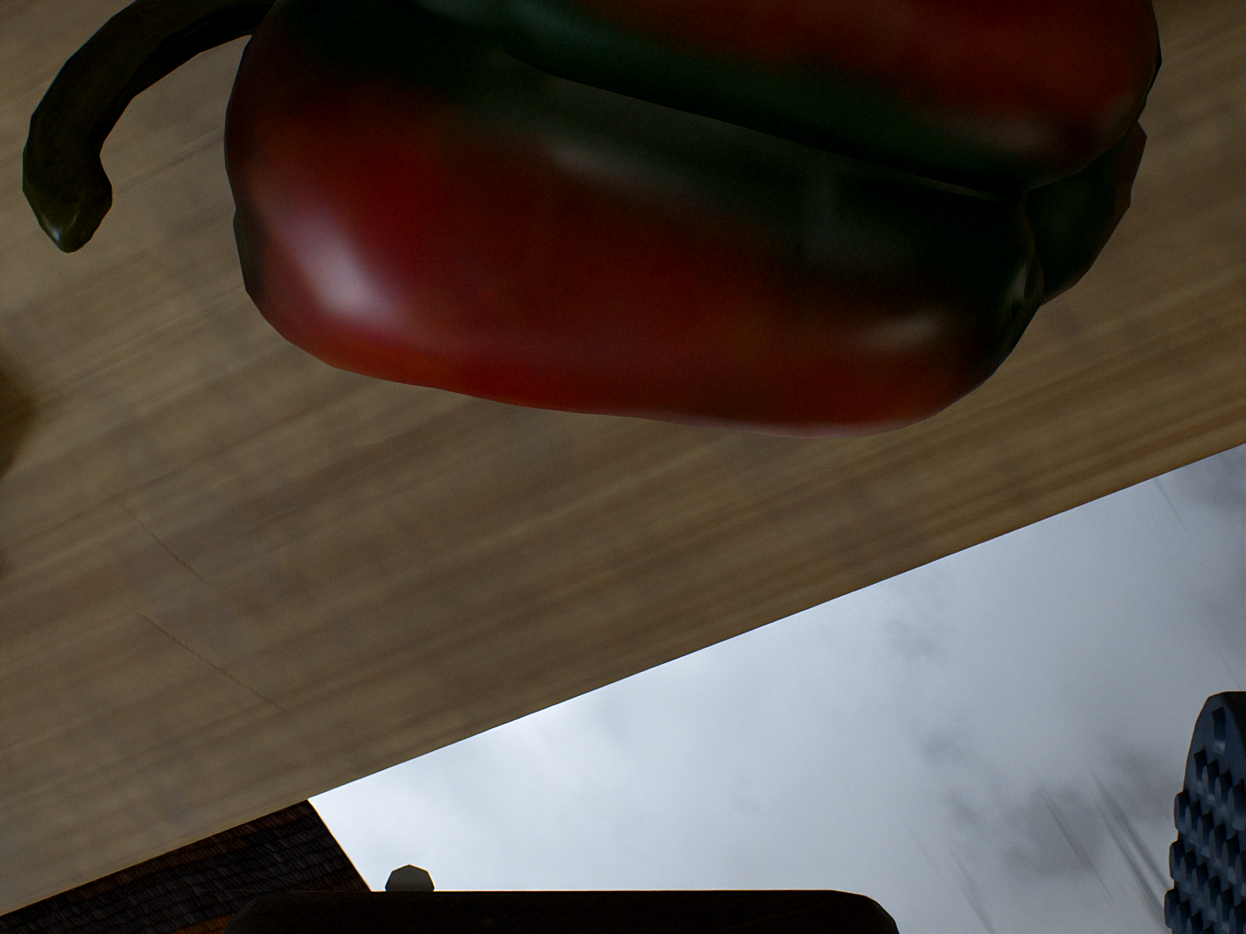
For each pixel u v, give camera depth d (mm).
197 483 464
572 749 690
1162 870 653
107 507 472
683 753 680
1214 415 404
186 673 482
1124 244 397
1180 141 388
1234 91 383
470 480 448
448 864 717
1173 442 408
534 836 705
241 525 465
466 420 443
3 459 475
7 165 449
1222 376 401
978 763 656
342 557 462
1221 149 387
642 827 694
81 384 463
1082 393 409
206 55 429
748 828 684
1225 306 396
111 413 464
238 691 480
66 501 474
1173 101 386
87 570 479
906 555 429
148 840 501
